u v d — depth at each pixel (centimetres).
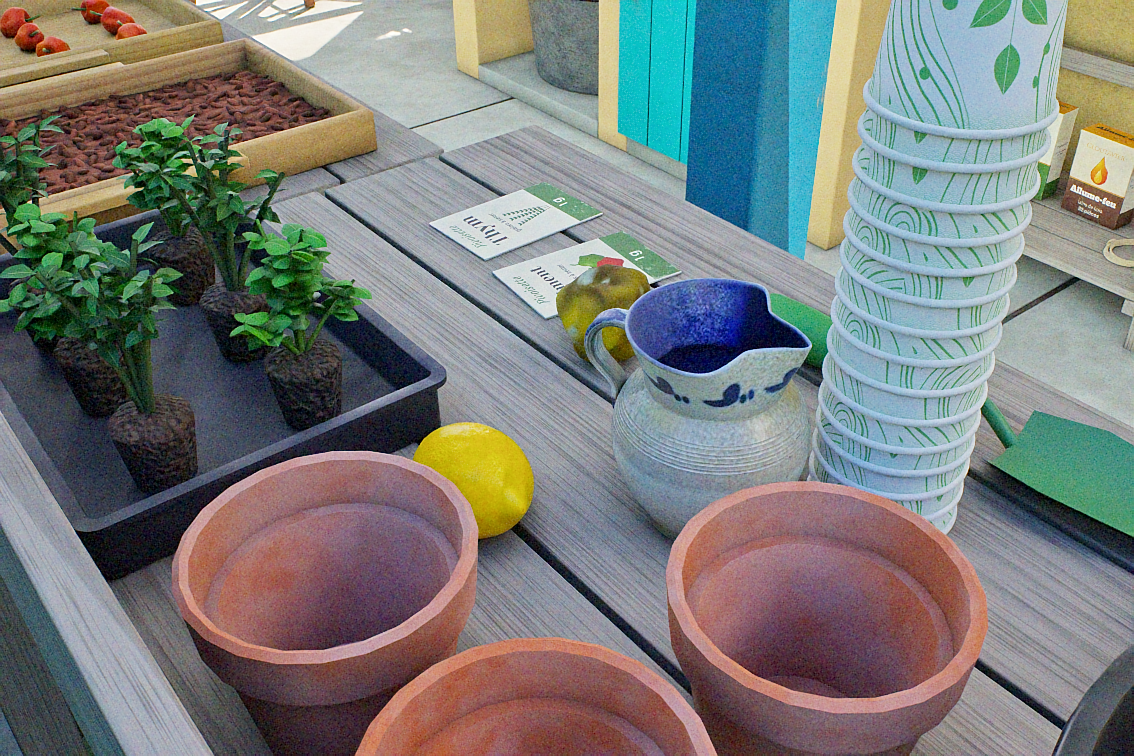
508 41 339.7
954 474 55.7
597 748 40.1
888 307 49.9
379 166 114.9
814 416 66.5
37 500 39.8
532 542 58.6
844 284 52.3
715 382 50.0
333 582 50.0
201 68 131.7
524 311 76.5
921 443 53.3
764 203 134.5
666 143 277.2
